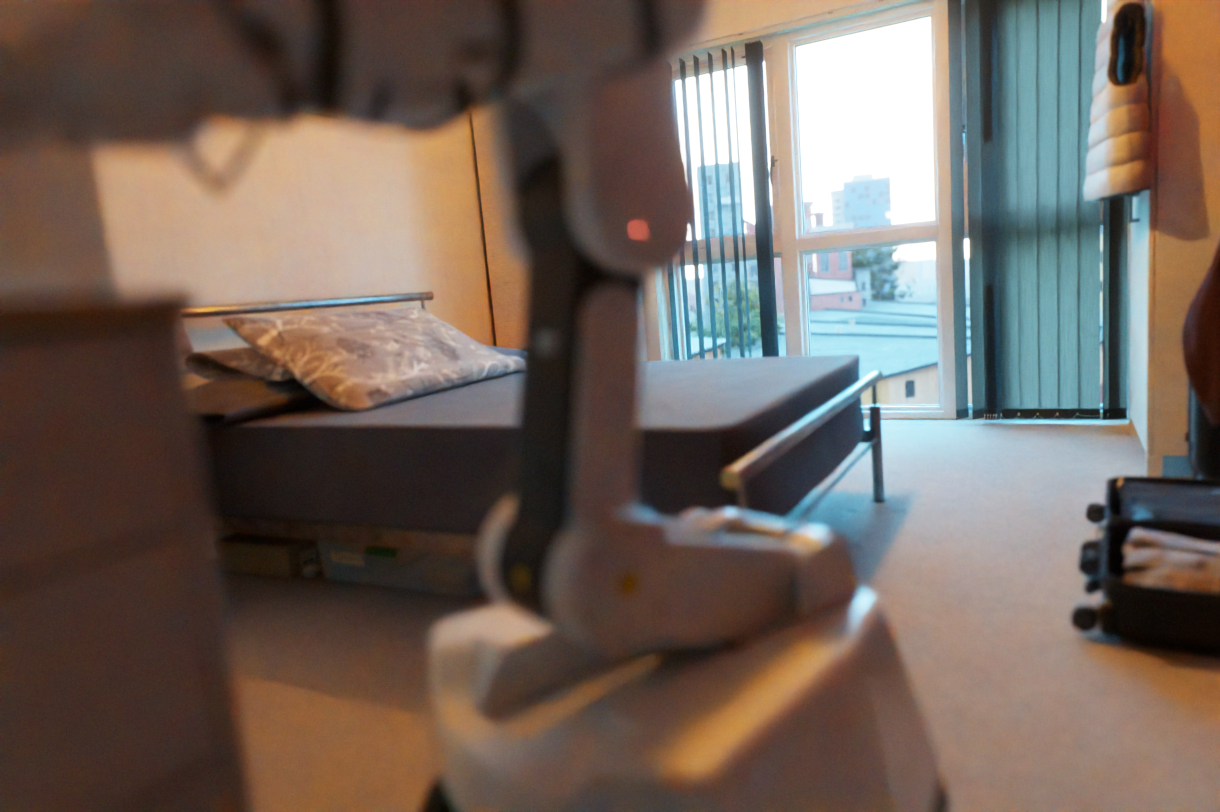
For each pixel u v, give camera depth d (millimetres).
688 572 952
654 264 894
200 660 680
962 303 4052
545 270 935
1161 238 2775
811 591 1057
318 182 3317
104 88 530
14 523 562
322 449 2183
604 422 905
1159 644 1665
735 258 4516
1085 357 3831
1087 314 3800
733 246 4622
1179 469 2973
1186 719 1435
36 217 993
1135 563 1835
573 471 894
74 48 521
